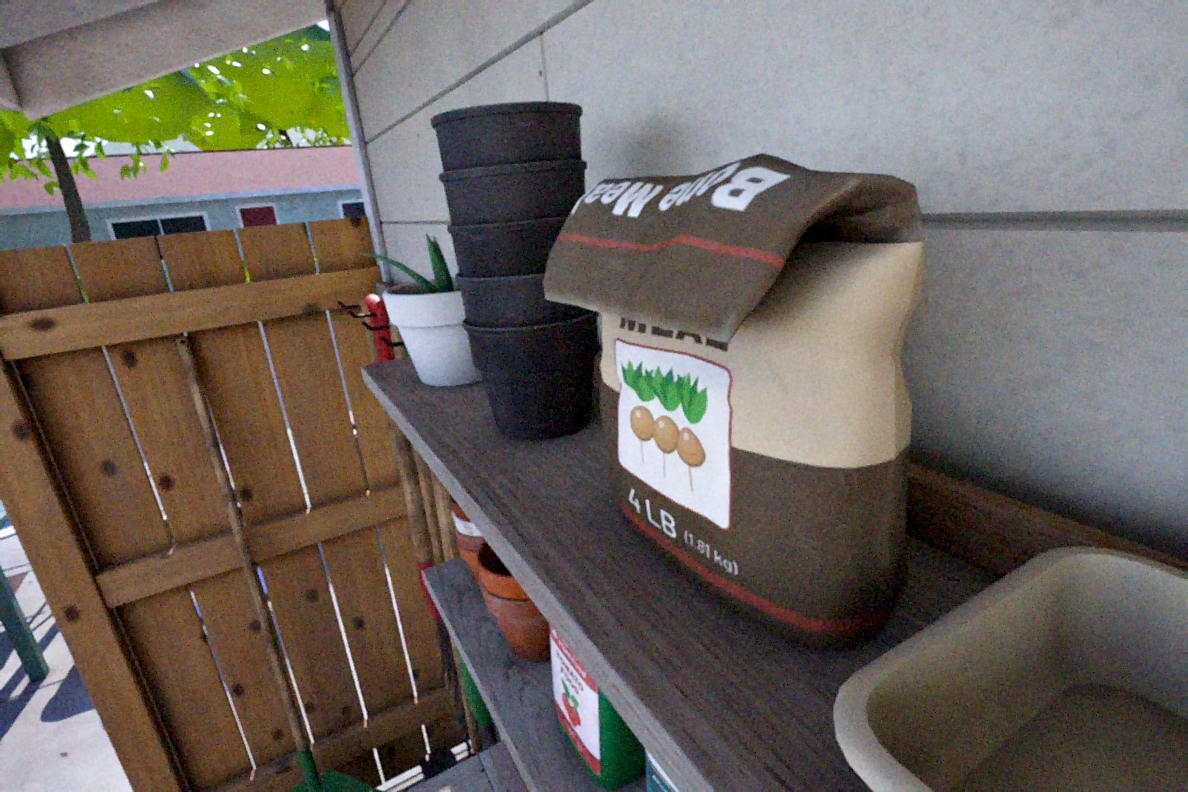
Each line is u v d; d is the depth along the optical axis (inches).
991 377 11.14
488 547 24.86
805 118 13.36
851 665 8.48
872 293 6.79
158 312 51.18
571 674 18.95
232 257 54.11
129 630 57.25
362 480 64.80
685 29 15.97
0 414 47.47
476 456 16.59
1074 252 9.57
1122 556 7.80
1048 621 7.85
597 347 17.46
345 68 52.73
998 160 10.21
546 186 14.83
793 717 7.76
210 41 57.65
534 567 11.39
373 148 52.40
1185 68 8.02
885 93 11.65
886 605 8.43
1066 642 8.07
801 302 7.24
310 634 66.08
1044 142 9.58
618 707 8.86
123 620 56.80
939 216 11.37
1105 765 6.75
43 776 82.45
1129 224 8.97
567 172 15.15
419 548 56.44
